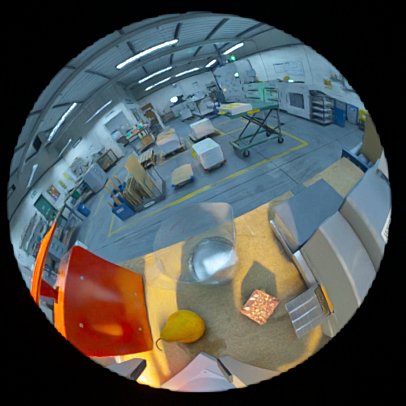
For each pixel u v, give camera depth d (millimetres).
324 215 169
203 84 7160
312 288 111
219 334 162
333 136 1470
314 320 76
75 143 4430
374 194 55
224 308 199
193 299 231
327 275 92
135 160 1881
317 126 1851
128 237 1762
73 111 3050
